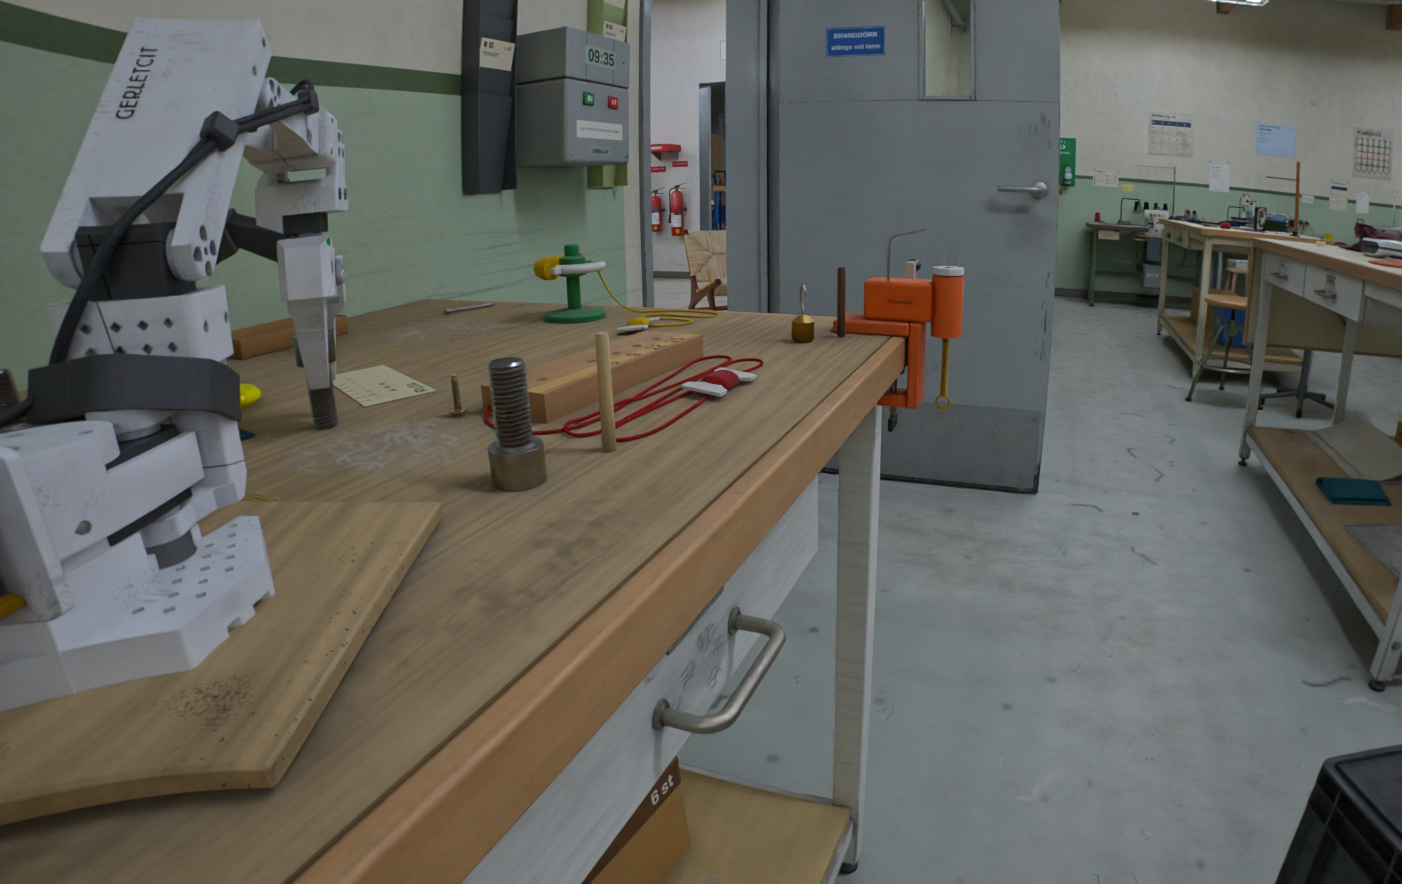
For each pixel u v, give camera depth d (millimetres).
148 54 240
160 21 249
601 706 241
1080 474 2651
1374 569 1483
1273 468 2252
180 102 235
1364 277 1507
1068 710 1378
